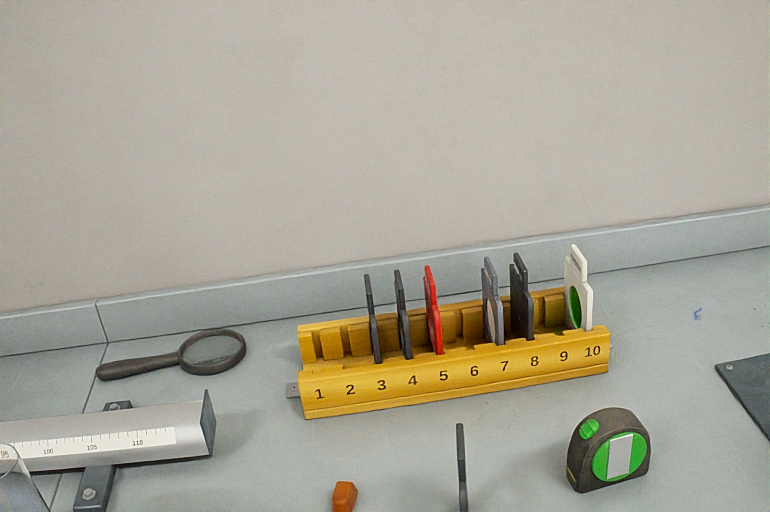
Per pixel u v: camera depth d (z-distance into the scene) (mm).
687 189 962
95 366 900
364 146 892
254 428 770
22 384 878
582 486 633
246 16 806
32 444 706
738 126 926
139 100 835
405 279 947
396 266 938
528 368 772
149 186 885
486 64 860
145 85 828
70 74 811
